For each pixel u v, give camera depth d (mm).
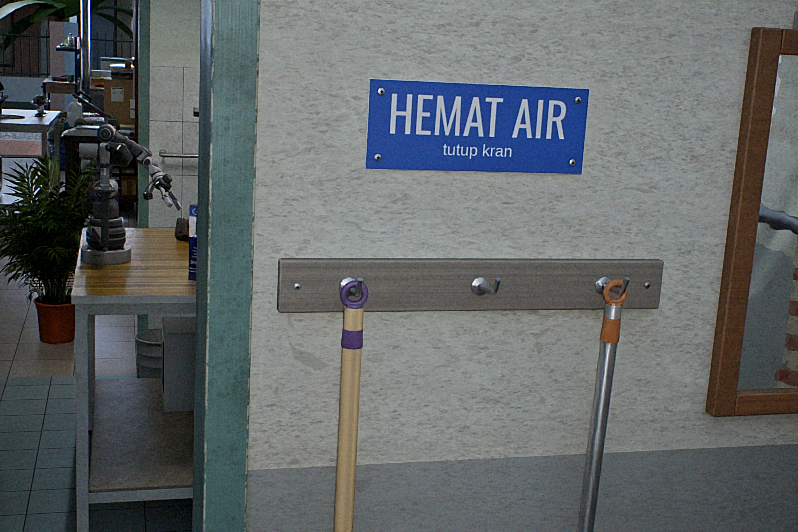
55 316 5639
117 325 6095
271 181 1166
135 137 9130
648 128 1264
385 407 1257
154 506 3845
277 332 1205
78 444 3375
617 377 1326
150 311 3341
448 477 1298
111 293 3311
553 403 1312
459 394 1278
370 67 1166
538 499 1336
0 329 5889
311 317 1211
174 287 3431
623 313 1309
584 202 1264
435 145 1199
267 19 1128
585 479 1302
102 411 4102
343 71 1159
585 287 1271
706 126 1282
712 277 1329
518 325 1277
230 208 1153
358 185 1191
